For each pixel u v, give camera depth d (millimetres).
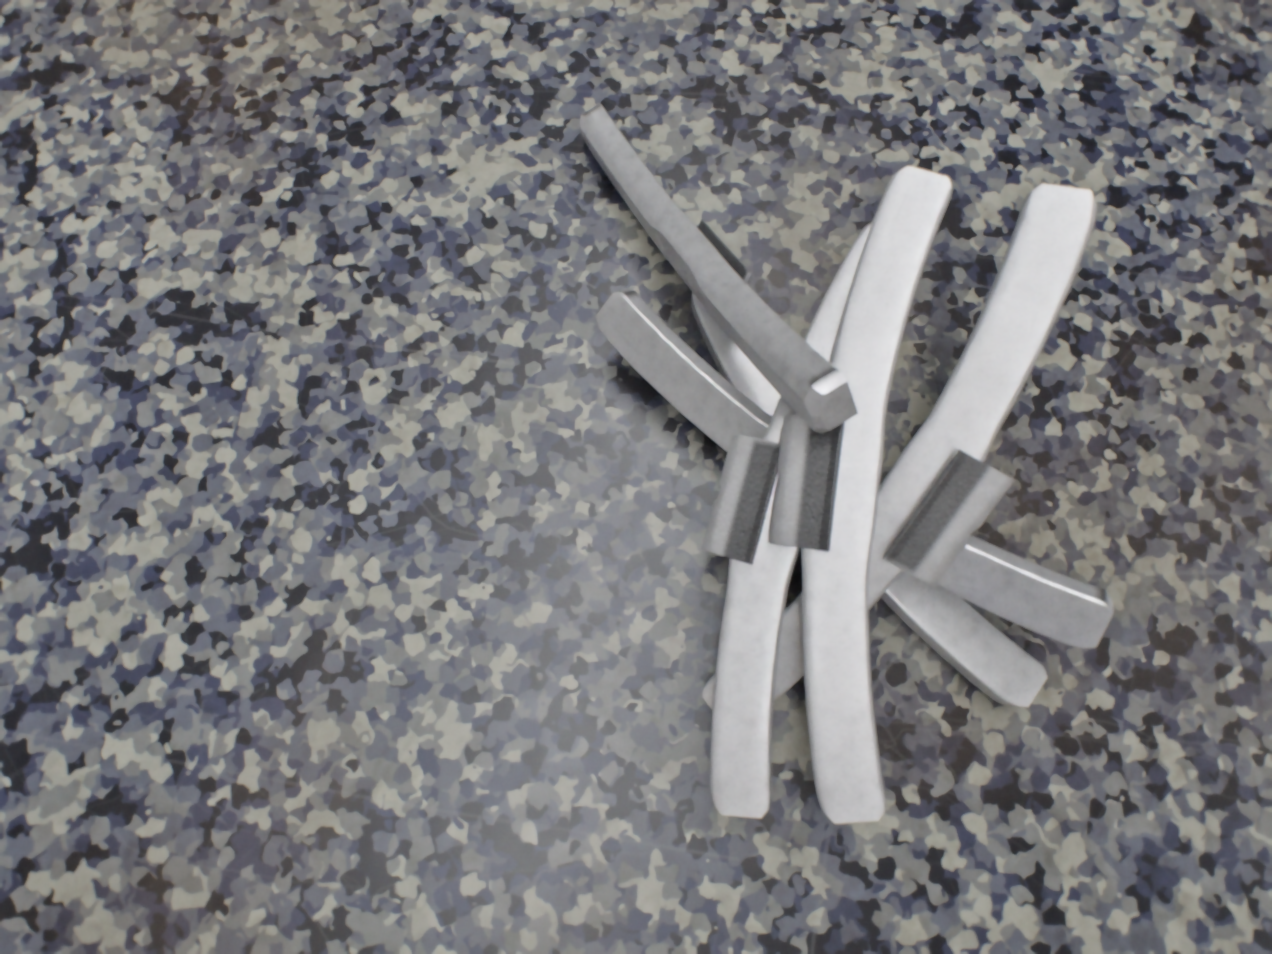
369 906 129
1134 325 160
